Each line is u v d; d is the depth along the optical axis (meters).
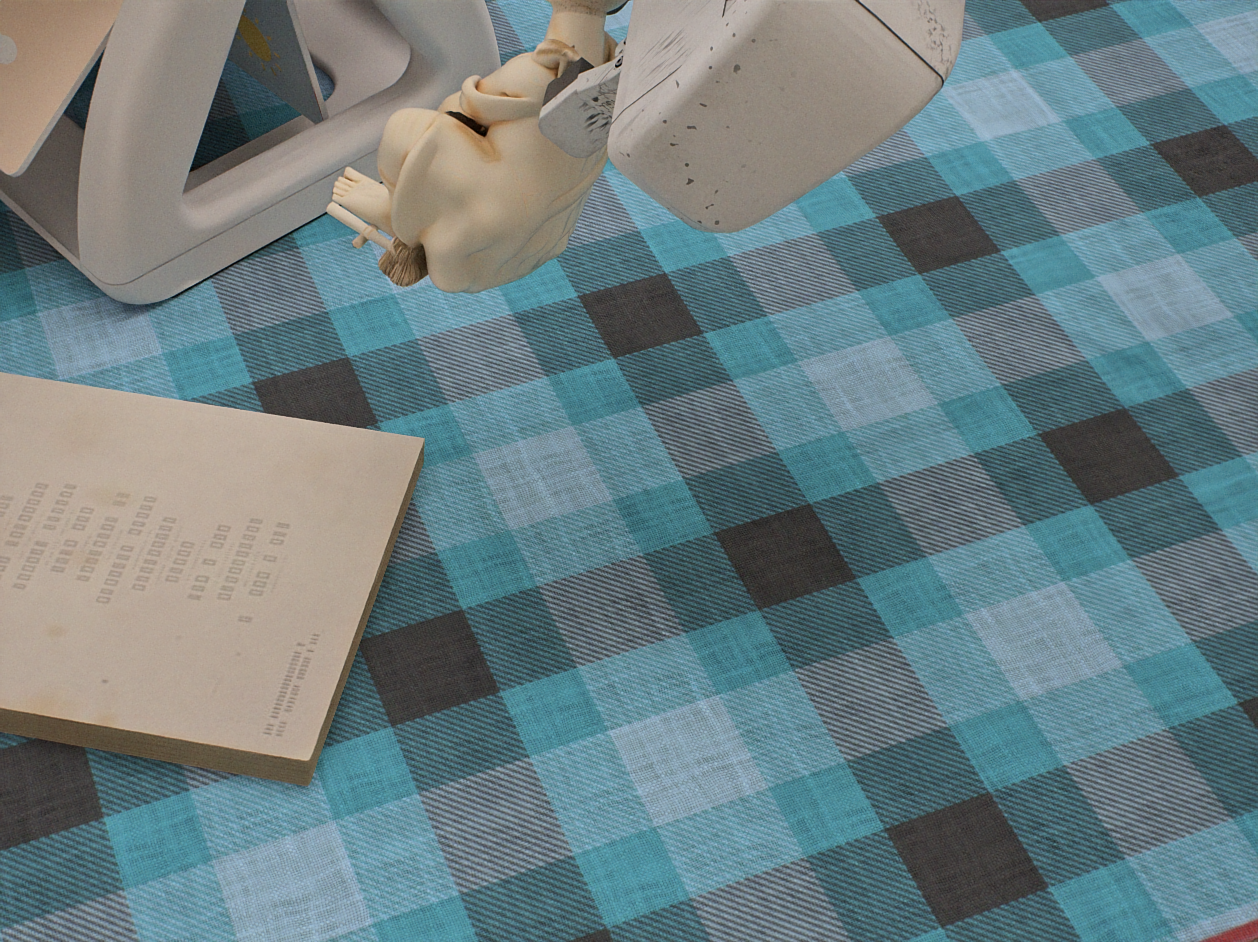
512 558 0.637
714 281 0.725
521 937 0.548
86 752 0.586
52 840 0.566
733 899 0.557
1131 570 0.638
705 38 0.451
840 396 0.687
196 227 0.701
